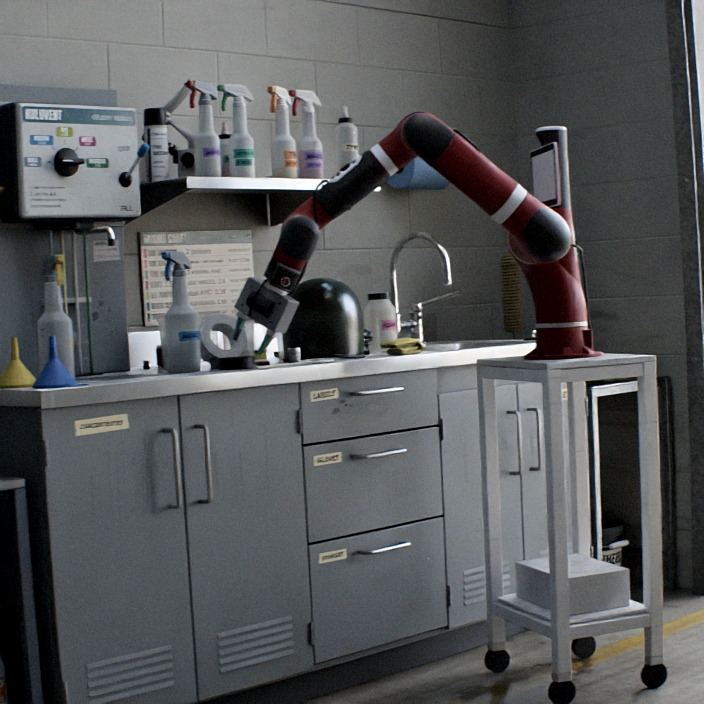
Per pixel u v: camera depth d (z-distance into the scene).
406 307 4.934
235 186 3.863
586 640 4.099
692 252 4.775
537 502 4.382
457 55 5.139
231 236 4.391
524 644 4.317
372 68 4.835
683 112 4.762
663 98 4.896
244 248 4.426
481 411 3.988
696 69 4.784
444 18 5.097
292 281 3.621
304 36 4.620
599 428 5.180
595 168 5.123
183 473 3.446
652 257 4.975
